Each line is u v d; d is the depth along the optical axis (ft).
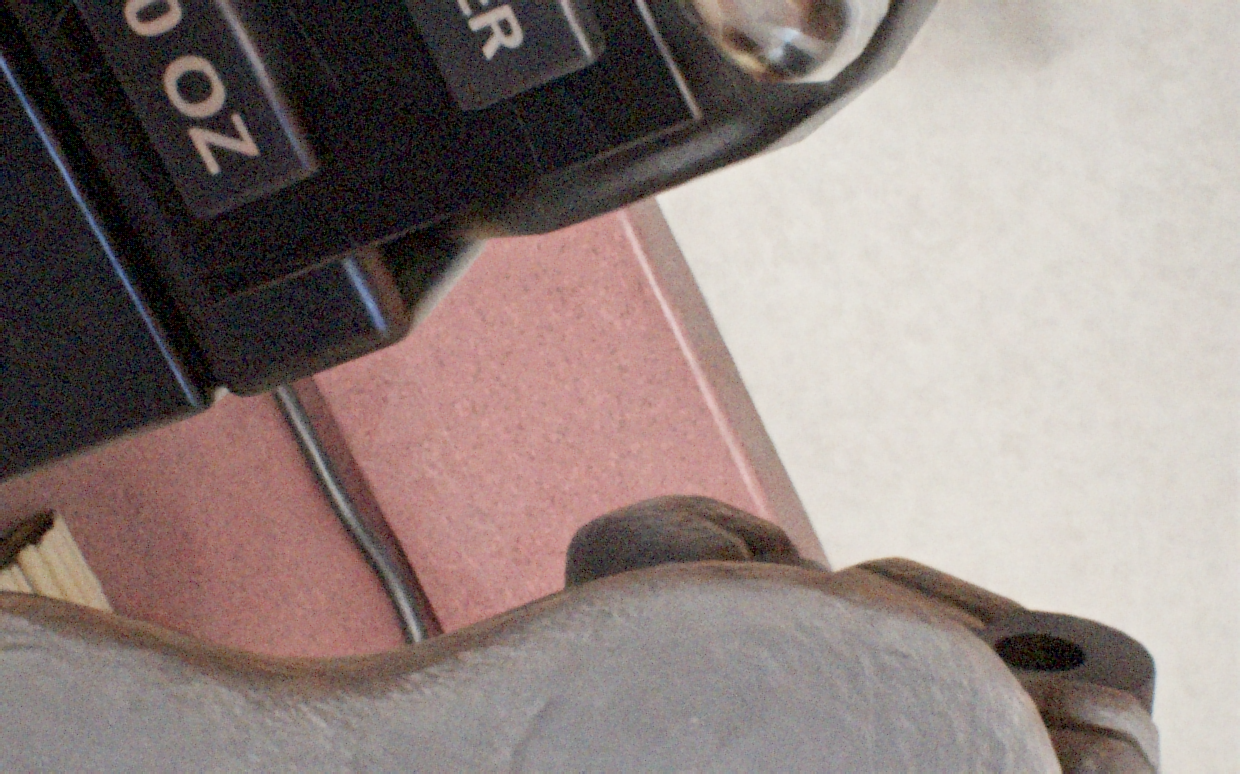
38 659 0.505
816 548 2.648
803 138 1.132
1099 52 2.427
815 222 2.558
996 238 2.512
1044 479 2.580
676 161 1.092
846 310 2.579
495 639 0.557
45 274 1.170
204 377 1.179
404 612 2.684
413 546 2.720
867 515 2.645
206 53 1.087
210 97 1.094
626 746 0.542
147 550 2.423
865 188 2.532
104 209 1.158
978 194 2.503
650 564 0.820
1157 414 2.526
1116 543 2.581
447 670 0.546
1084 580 2.603
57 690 0.501
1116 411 2.536
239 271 1.135
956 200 2.511
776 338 2.609
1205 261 2.464
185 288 1.149
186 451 2.504
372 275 1.126
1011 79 2.458
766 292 2.596
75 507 2.364
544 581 2.690
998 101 2.468
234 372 1.158
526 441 2.643
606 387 2.598
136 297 1.164
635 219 2.541
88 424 1.194
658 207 2.583
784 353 2.612
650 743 0.543
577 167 1.077
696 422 2.584
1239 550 2.548
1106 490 2.566
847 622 0.576
